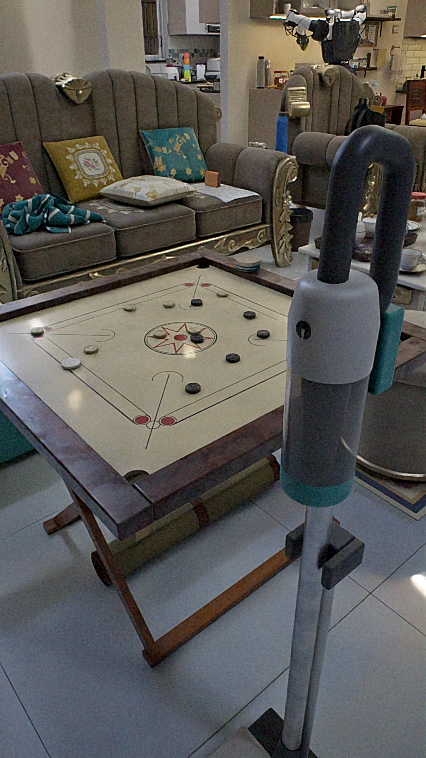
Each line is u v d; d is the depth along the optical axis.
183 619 1.331
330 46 4.796
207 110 3.464
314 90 4.028
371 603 1.361
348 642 1.272
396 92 6.909
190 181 3.366
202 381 1.096
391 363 0.592
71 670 1.222
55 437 0.909
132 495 0.788
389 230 0.515
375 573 1.439
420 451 1.643
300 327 0.501
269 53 5.434
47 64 5.234
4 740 1.096
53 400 1.043
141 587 1.412
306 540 0.683
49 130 2.949
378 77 6.604
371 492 1.704
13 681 1.201
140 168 3.378
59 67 5.083
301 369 0.521
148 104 3.246
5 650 1.265
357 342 0.492
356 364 0.505
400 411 1.593
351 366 0.505
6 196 2.702
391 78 6.606
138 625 1.227
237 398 1.040
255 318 1.349
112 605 1.367
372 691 1.172
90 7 4.390
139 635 1.242
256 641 1.278
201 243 2.988
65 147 2.959
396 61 6.549
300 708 0.876
